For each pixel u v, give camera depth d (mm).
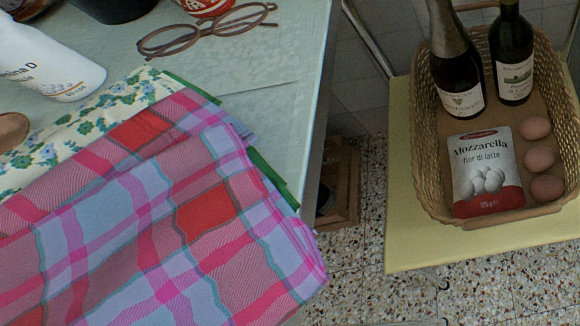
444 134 611
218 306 201
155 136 266
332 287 897
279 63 334
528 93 617
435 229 527
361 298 881
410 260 504
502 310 854
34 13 373
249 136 271
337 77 877
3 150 290
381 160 1092
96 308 190
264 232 223
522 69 539
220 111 285
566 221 526
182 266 203
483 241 515
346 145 996
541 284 882
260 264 214
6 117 301
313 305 876
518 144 595
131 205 228
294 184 265
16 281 207
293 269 217
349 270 918
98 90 324
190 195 227
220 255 210
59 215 225
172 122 273
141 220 221
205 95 311
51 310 196
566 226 522
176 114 276
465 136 580
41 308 198
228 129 258
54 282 206
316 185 283
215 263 208
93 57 348
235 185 235
